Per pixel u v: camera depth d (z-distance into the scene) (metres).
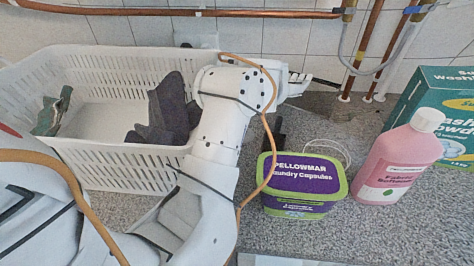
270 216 0.575
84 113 0.850
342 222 0.561
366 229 0.548
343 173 0.515
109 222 0.573
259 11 0.697
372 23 0.680
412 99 0.592
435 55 0.787
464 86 0.526
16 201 0.187
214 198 0.348
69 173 0.160
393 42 0.713
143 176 0.543
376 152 0.492
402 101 0.644
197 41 0.804
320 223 0.561
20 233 0.195
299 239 0.536
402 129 0.458
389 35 0.756
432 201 0.594
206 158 0.358
